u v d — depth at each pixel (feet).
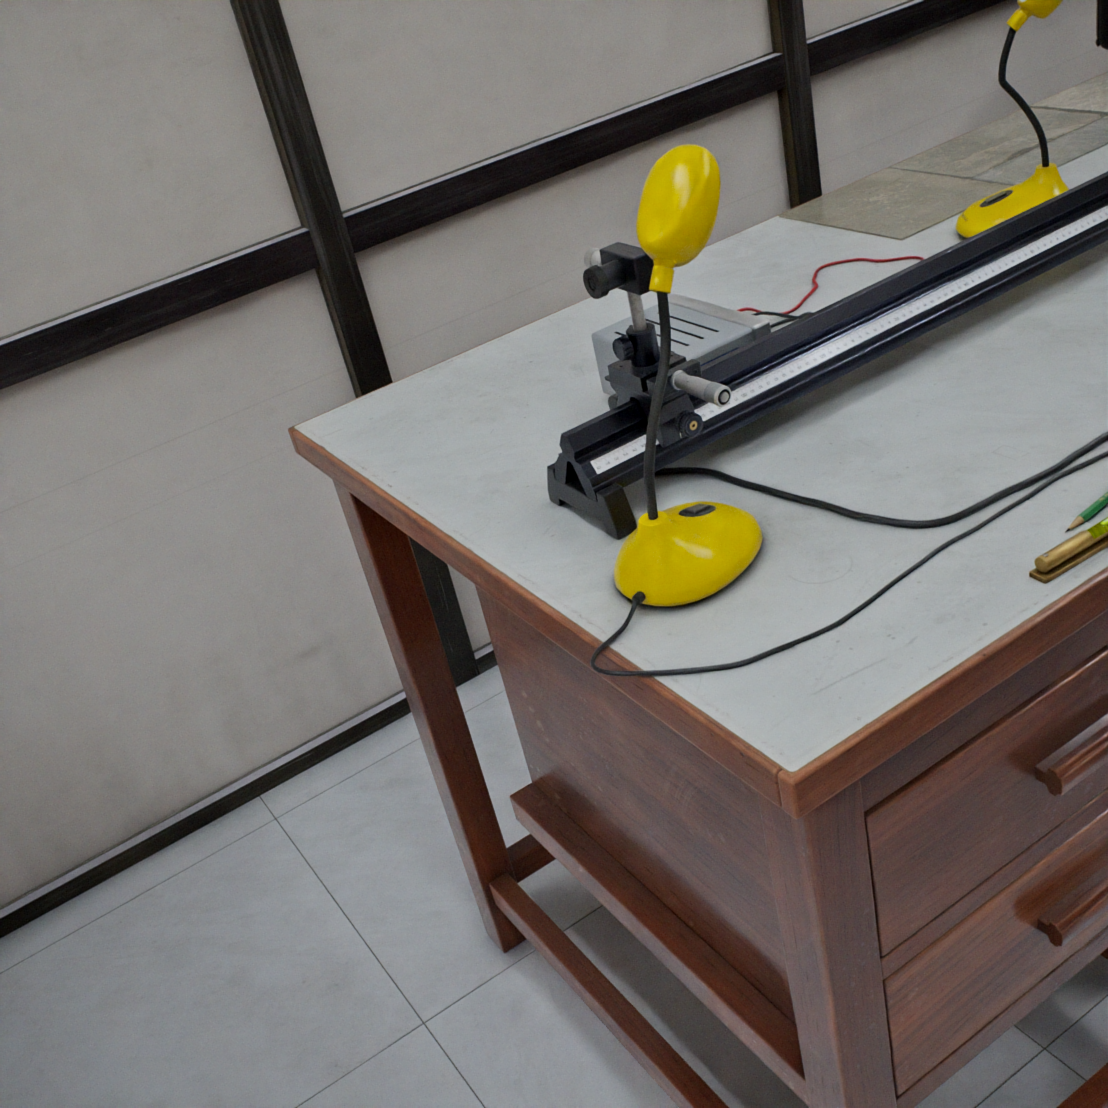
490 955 6.315
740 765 2.879
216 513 7.084
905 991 3.429
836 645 3.076
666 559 3.311
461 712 5.620
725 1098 5.373
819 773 2.747
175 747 7.453
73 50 5.909
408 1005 6.156
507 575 3.680
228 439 6.972
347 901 6.848
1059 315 4.374
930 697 2.870
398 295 7.220
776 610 3.251
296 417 7.143
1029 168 5.711
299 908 6.880
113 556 6.851
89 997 6.648
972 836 3.339
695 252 3.145
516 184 7.285
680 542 3.331
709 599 3.357
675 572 3.309
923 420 3.942
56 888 7.262
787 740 2.823
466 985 6.185
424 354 7.439
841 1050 3.345
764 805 3.058
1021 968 3.739
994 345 4.282
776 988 3.858
